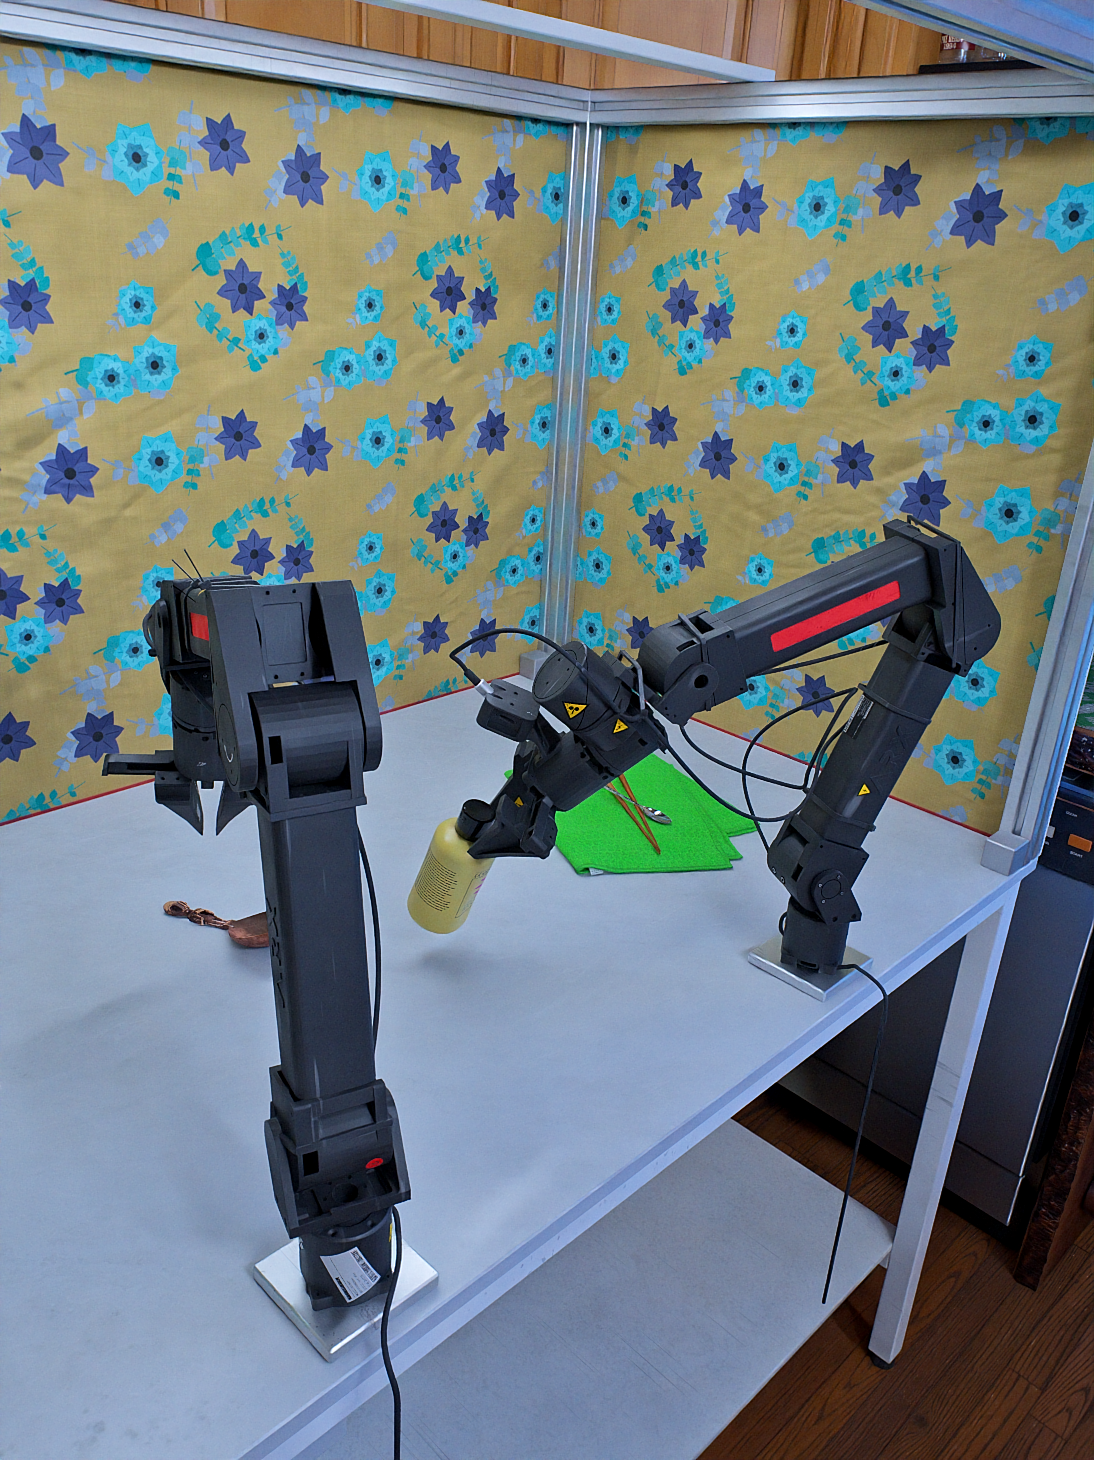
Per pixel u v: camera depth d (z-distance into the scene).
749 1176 1.756
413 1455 1.328
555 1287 1.551
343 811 0.687
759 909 1.250
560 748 0.987
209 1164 0.871
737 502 1.582
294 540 1.482
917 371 1.357
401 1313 0.761
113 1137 0.891
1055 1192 1.812
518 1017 1.055
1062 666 1.282
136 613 1.358
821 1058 2.045
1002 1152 1.823
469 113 1.464
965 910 1.273
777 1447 1.604
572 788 0.989
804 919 1.110
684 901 1.257
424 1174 0.874
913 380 1.363
